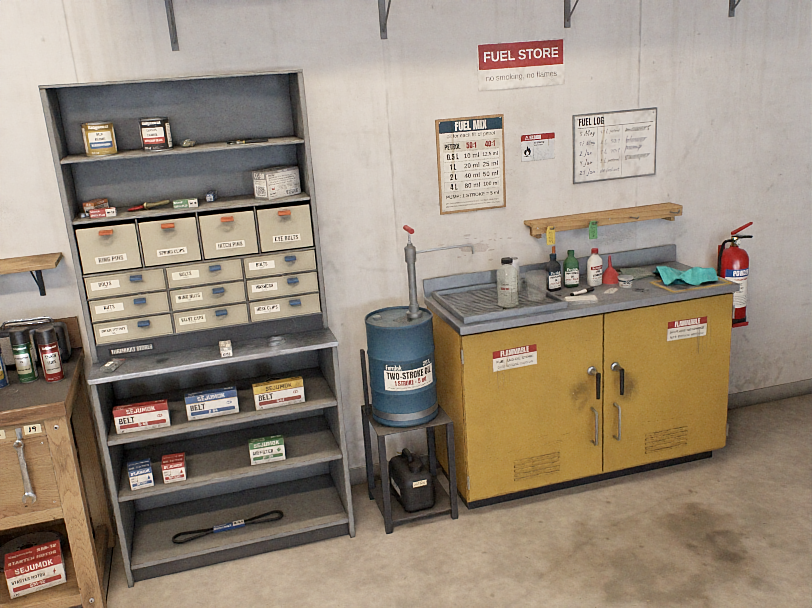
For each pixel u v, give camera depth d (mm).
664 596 2924
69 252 3207
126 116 3122
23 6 2943
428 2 3348
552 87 3601
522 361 3355
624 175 3808
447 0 3368
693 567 3075
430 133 3497
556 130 3661
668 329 3522
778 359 4381
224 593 3106
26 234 3146
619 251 3922
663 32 3683
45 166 3101
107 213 2989
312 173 3125
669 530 3316
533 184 3699
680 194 3934
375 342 3272
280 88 3256
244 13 3158
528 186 3694
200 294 3123
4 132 3032
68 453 2797
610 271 3685
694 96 3815
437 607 2943
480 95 3516
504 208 3689
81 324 3293
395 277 3627
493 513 3520
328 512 3440
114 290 3029
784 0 3815
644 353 3520
